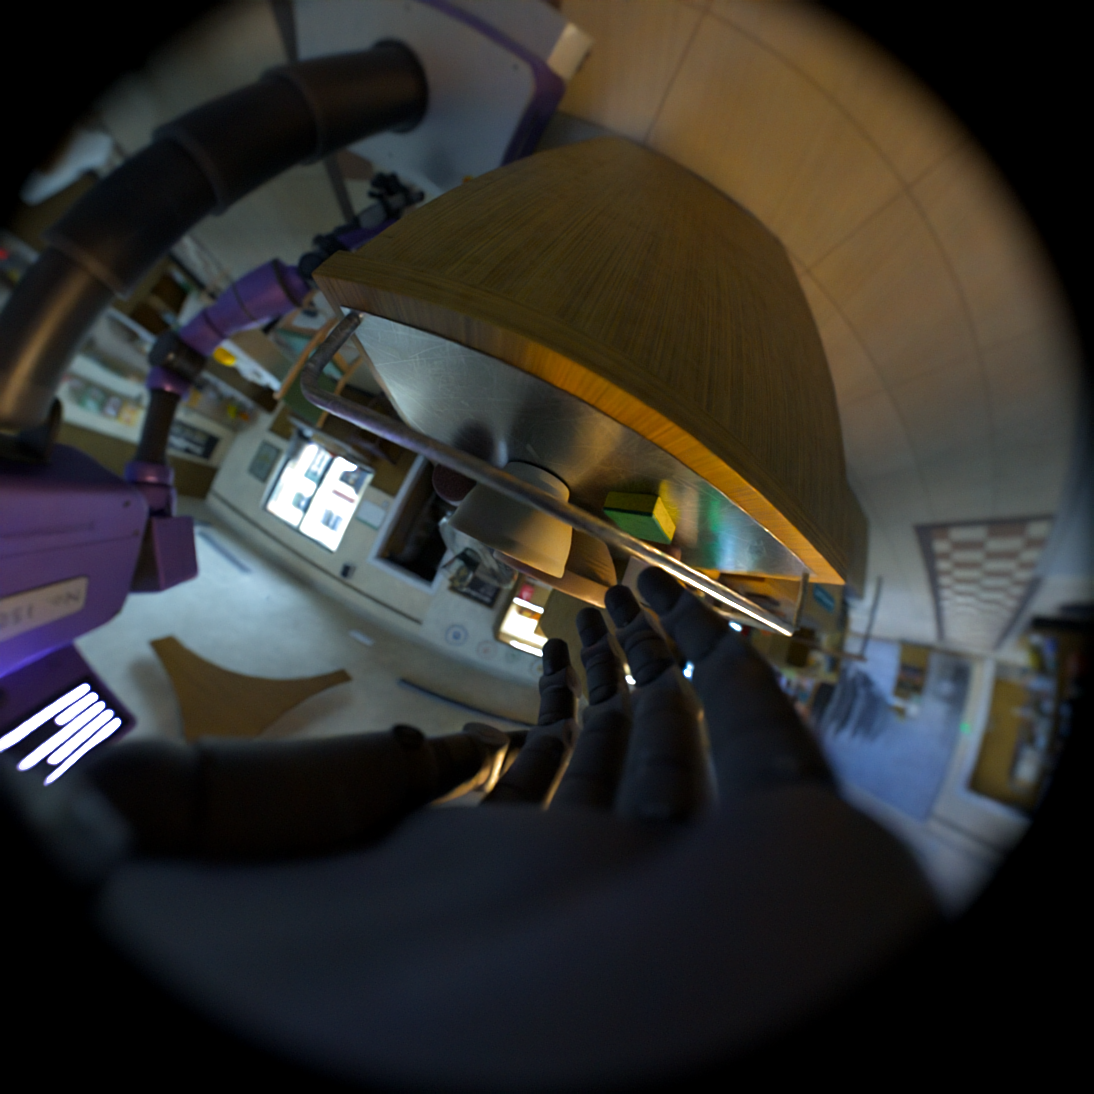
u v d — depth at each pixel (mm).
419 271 108
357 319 130
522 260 125
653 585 112
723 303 161
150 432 261
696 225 191
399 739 70
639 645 117
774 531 153
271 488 2945
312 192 515
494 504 237
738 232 229
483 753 96
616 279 136
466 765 84
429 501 4956
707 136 193
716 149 210
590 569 375
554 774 85
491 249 123
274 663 1366
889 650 1822
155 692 536
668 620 98
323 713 1257
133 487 189
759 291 190
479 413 209
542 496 132
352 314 127
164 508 298
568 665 164
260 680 1089
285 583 2470
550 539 238
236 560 2135
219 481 2703
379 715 1538
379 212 343
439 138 261
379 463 3210
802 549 149
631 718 101
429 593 3126
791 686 3269
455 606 3172
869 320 296
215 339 329
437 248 116
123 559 183
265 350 1077
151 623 787
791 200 215
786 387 162
